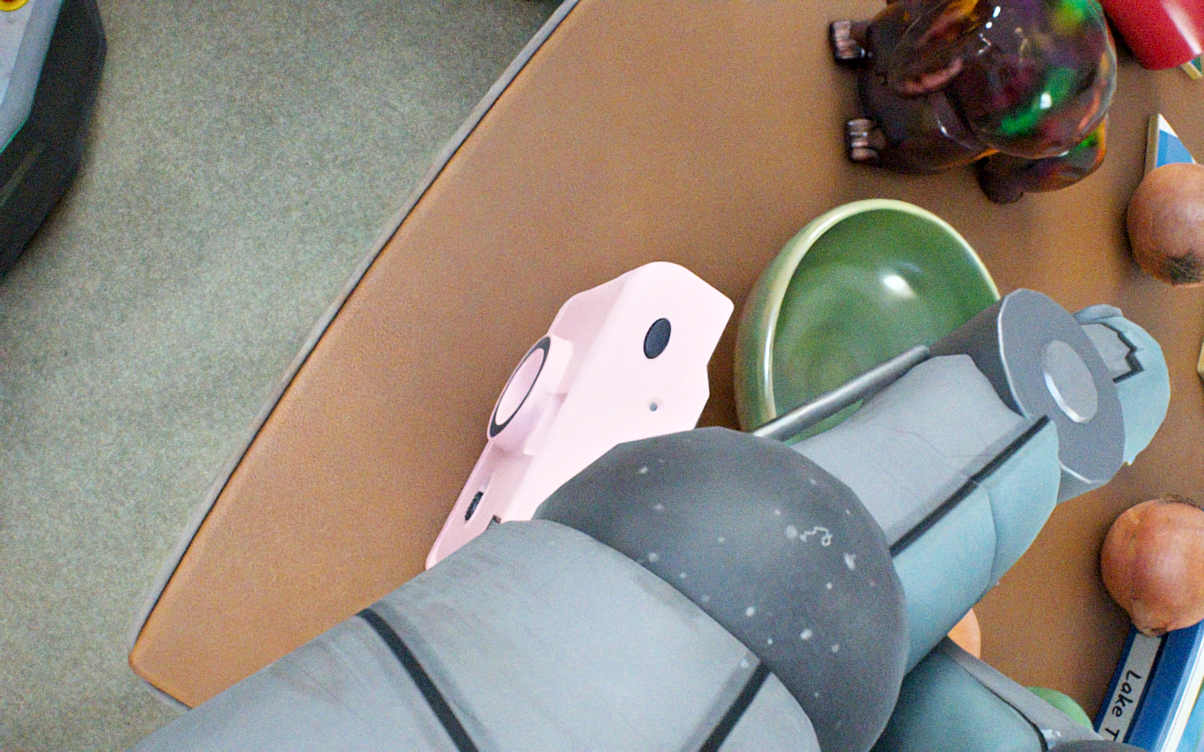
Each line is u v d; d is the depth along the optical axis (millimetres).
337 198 891
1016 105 226
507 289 246
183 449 809
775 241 287
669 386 201
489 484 211
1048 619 347
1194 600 302
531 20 998
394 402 230
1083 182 374
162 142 806
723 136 280
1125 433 64
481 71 968
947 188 327
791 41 296
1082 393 62
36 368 740
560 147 255
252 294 848
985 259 335
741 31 286
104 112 776
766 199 286
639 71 268
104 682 749
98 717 741
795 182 292
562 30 257
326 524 220
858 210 234
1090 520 363
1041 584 345
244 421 839
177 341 811
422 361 234
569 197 255
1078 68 212
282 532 215
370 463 226
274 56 862
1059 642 351
